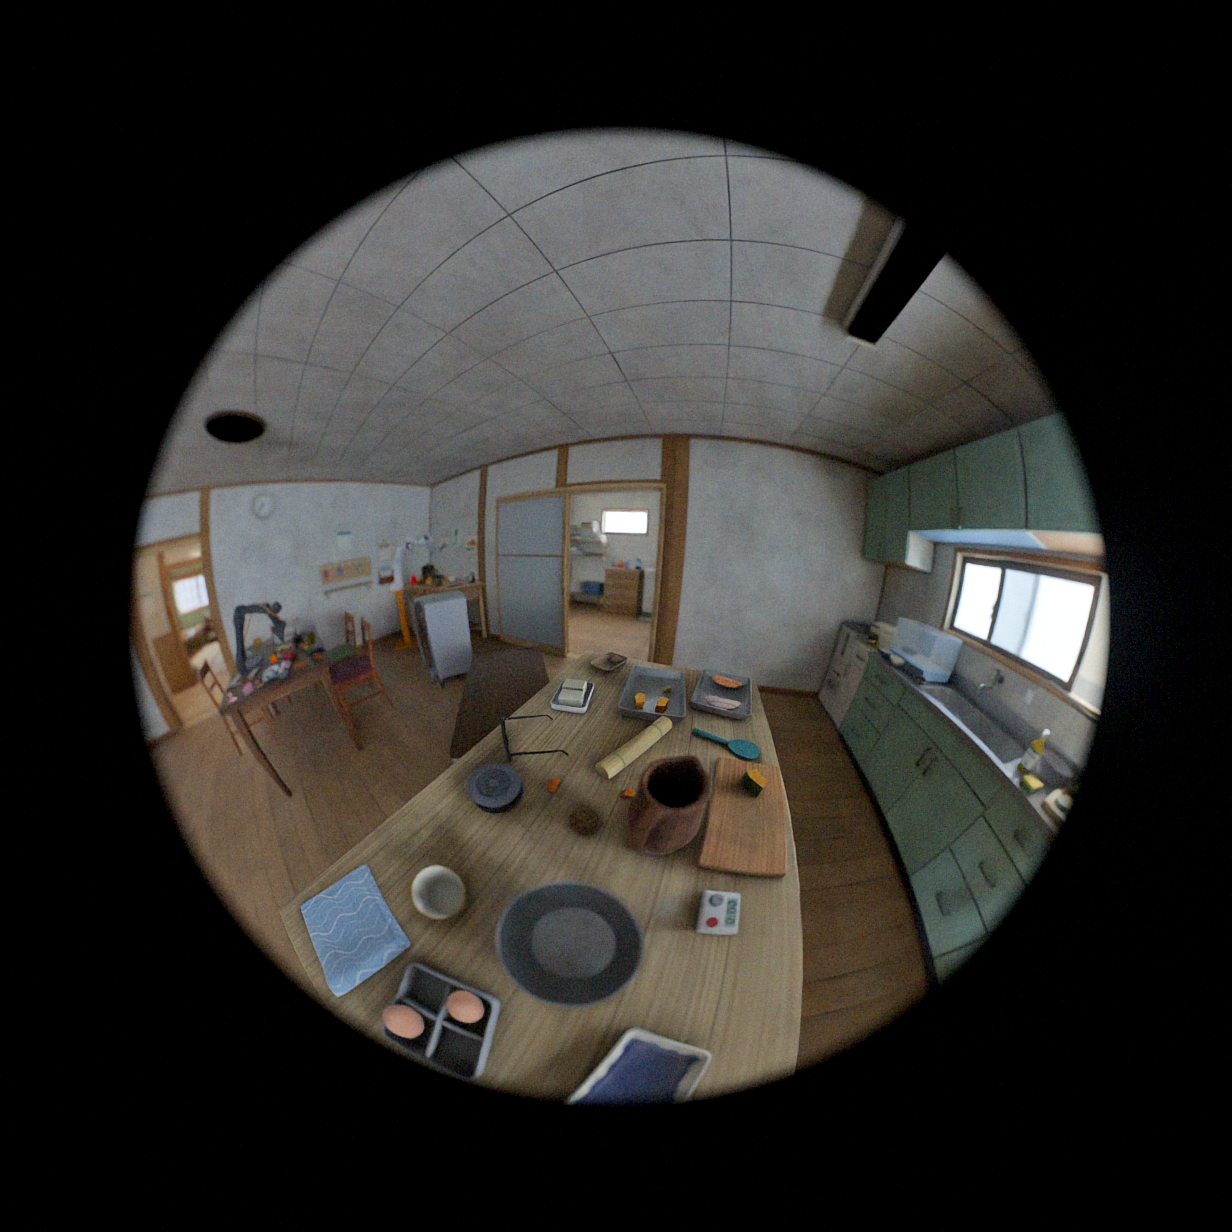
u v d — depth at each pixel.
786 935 0.105
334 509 1.653
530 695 1.425
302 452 0.688
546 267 0.268
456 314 0.386
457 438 1.731
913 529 0.876
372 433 1.069
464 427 1.549
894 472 0.952
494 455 2.393
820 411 0.937
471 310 0.395
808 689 2.106
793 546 1.861
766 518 1.886
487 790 0.374
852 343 0.315
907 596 1.202
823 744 1.419
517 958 0.092
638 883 0.248
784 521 1.832
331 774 0.690
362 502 2.042
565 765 0.510
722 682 0.871
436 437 1.585
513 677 1.603
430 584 2.887
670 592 2.358
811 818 0.851
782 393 0.926
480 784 0.382
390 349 0.401
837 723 1.562
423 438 1.518
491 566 3.031
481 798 0.350
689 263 0.244
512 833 0.317
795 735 1.590
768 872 0.220
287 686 0.543
